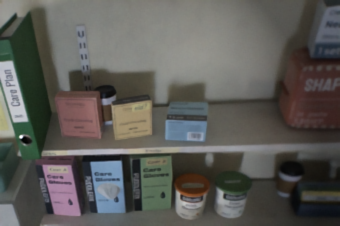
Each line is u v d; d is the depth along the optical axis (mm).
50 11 929
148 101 860
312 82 761
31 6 929
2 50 733
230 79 967
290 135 834
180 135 873
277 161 1108
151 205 1099
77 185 1086
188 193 991
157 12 889
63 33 960
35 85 910
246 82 966
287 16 849
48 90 1078
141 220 1083
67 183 1056
